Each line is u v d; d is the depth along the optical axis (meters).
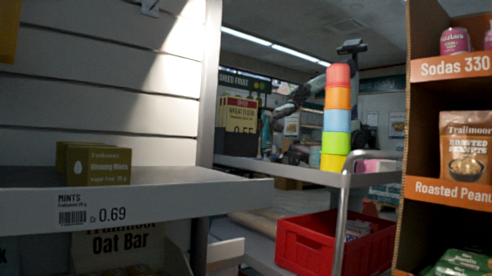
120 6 0.441
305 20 4.875
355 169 0.916
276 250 0.979
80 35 0.418
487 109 0.712
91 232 0.394
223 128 1.284
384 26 4.752
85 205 0.227
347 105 0.807
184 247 0.525
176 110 0.505
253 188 0.334
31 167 0.362
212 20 0.521
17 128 0.375
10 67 0.357
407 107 0.585
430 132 0.671
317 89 1.228
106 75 0.434
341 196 0.712
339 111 0.804
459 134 0.552
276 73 8.002
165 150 0.496
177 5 0.498
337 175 0.724
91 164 0.267
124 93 0.451
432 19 0.679
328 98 0.829
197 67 0.527
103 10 0.426
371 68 7.116
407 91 0.586
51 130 0.402
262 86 3.834
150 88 0.476
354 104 1.395
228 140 1.297
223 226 1.384
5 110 0.357
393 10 4.121
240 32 4.834
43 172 0.331
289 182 5.340
